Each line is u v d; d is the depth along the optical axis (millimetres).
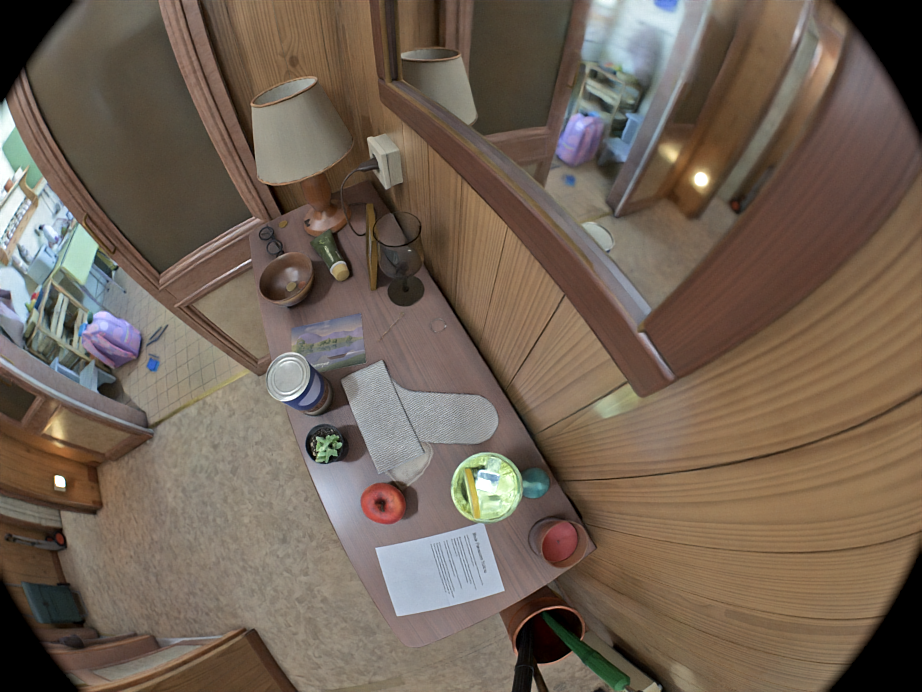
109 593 613
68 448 679
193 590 837
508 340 443
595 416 308
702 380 161
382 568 400
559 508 447
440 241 517
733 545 152
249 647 692
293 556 1009
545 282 292
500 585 393
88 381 993
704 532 187
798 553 84
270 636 811
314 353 548
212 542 977
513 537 428
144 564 820
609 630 580
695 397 171
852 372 57
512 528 434
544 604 640
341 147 492
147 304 1508
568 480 460
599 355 261
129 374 1288
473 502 300
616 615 481
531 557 413
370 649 848
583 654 469
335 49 474
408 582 392
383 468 466
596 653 452
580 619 589
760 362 115
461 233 422
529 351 395
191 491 1067
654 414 218
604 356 255
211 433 1204
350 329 571
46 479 490
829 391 72
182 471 1102
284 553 1010
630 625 420
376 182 754
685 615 228
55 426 558
